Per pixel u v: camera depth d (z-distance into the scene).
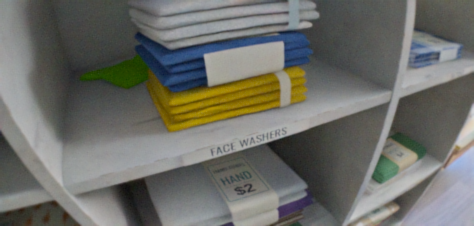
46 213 0.384
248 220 0.448
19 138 0.173
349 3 0.340
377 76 0.357
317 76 0.389
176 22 0.204
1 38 0.158
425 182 0.788
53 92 0.306
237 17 0.232
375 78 0.362
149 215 0.622
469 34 0.494
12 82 0.174
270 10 0.235
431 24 0.583
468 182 1.550
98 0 0.431
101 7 0.442
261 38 0.253
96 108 0.342
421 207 1.448
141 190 0.698
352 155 0.471
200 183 0.471
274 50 0.264
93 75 0.420
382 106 0.370
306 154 0.614
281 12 0.246
